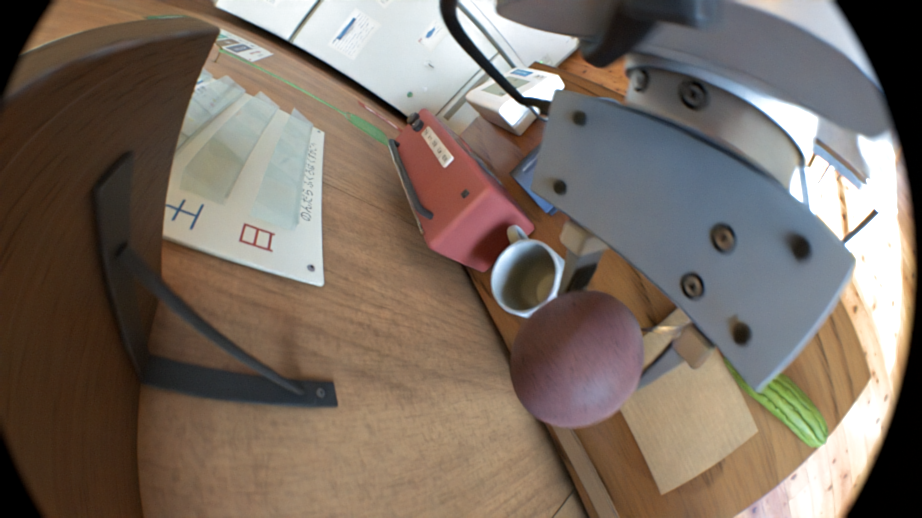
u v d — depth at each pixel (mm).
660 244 67
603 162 81
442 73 1122
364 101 999
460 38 82
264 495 83
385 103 1427
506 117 396
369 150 562
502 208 313
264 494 83
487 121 509
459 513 145
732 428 128
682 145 53
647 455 185
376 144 637
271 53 605
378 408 175
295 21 700
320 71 886
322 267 225
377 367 202
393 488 134
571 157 94
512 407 288
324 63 1137
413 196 337
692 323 67
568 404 77
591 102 77
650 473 176
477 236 338
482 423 236
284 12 647
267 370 108
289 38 747
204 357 108
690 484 137
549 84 376
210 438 83
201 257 141
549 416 83
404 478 145
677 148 55
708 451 138
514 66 1261
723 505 93
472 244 347
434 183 357
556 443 265
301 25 726
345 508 106
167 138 53
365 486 124
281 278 189
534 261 324
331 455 126
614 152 76
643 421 204
